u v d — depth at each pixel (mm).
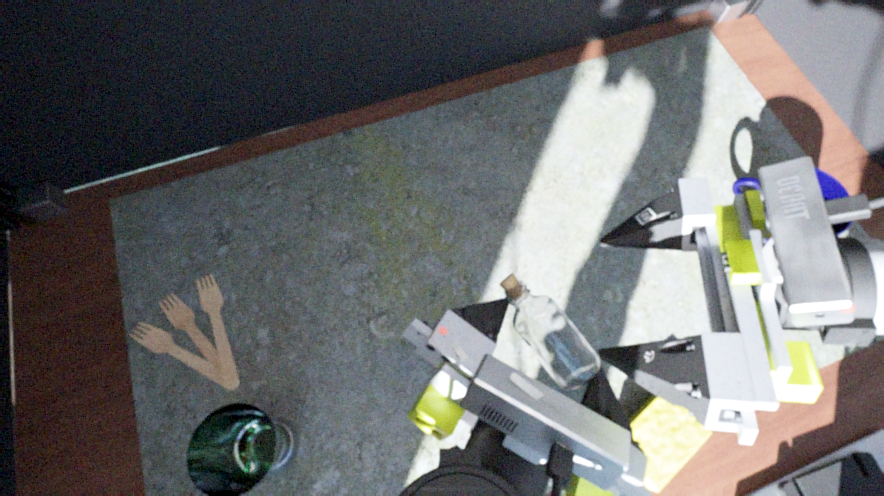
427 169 696
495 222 666
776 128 746
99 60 511
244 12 524
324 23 575
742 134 739
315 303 613
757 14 836
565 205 680
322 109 708
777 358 249
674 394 271
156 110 598
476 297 623
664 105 756
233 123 666
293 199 669
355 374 581
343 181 683
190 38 528
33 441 542
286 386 573
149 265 625
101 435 547
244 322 601
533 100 751
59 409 556
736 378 248
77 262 625
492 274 636
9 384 560
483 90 757
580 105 750
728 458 560
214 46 547
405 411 566
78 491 525
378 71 680
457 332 305
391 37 633
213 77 585
